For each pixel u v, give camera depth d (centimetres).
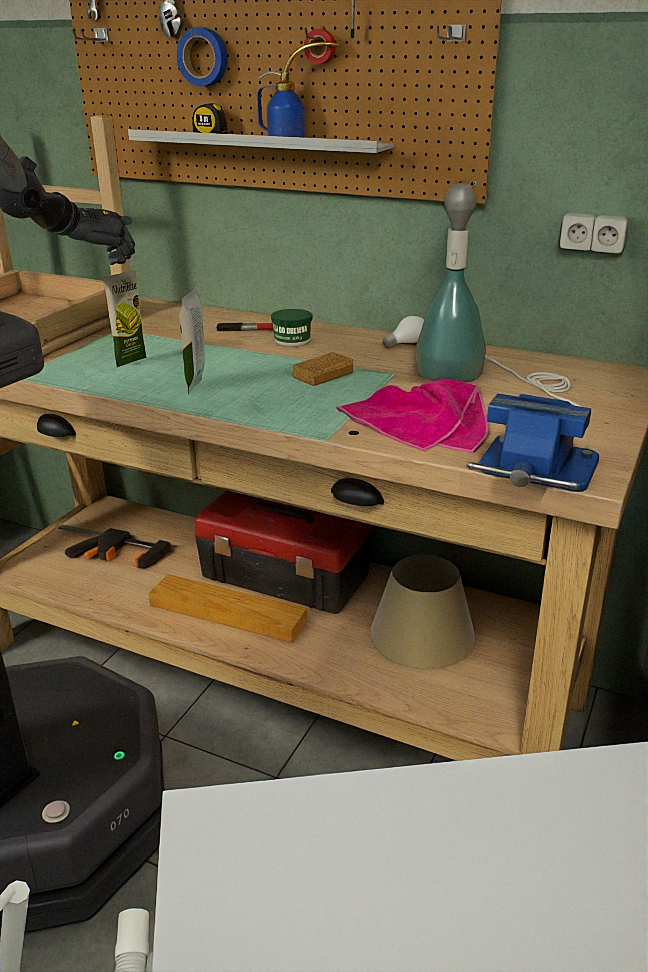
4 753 150.6
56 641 232.5
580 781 77.3
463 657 187.3
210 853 70.9
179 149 196.3
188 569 219.1
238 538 203.8
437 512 146.9
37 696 176.8
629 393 161.4
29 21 201.3
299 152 184.0
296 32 173.1
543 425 122.1
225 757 195.2
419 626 182.4
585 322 175.8
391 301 192.6
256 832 72.7
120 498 260.2
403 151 174.3
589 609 193.0
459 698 176.4
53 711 172.9
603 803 75.1
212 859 70.4
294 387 165.2
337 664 186.1
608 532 182.5
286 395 161.7
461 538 147.1
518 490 131.9
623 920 65.3
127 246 151.7
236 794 76.3
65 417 176.5
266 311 208.1
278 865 69.8
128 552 226.4
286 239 197.1
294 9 171.2
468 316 162.0
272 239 198.7
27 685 179.8
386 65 168.3
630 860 70.0
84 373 173.0
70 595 209.6
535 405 125.5
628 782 77.1
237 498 214.8
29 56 205.5
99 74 196.8
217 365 176.4
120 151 203.4
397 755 195.2
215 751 196.8
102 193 193.2
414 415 148.4
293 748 197.4
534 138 164.5
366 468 142.4
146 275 219.0
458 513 145.1
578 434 121.7
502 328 184.0
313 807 74.9
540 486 130.0
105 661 225.2
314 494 156.9
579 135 160.9
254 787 77.0
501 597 207.2
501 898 67.0
